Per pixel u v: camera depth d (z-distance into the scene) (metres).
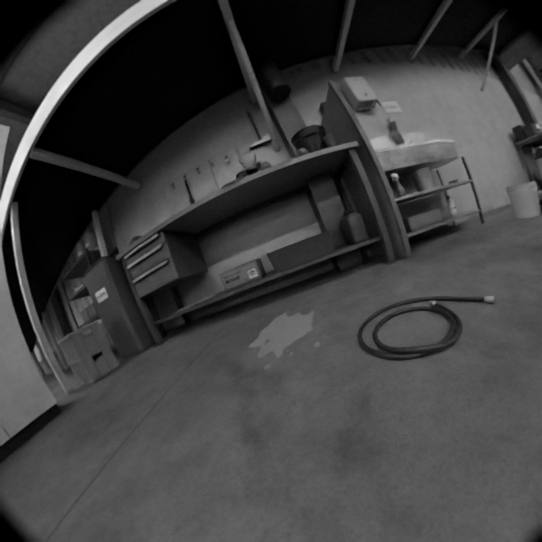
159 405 0.506
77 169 0.911
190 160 1.692
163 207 1.816
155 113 1.052
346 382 0.374
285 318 0.966
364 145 1.011
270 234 1.814
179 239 1.476
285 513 0.147
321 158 1.111
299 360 0.539
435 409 0.209
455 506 0.071
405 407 0.246
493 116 1.125
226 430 0.343
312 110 1.502
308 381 0.430
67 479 0.159
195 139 1.635
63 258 1.684
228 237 1.845
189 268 1.509
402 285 0.751
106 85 0.526
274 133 1.449
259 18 0.550
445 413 0.192
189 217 1.293
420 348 0.327
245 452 0.274
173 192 1.747
